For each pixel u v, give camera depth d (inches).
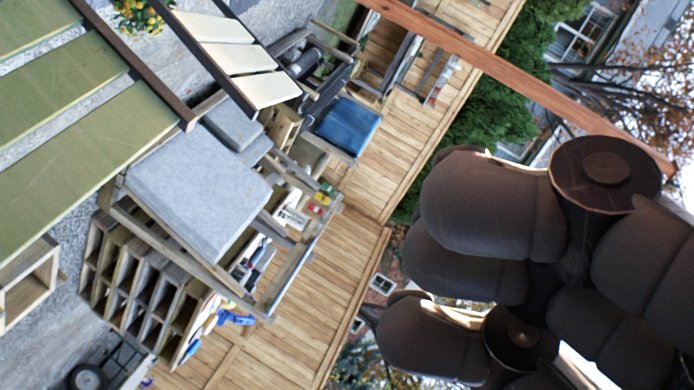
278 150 131.81
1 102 20.23
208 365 203.02
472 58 102.55
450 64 264.37
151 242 100.25
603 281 2.03
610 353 2.29
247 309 95.51
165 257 102.70
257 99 39.62
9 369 101.40
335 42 263.38
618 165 2.19
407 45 254.95
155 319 113.90
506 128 307.70
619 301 1.99
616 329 2.30
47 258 85.04
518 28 284.65
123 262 104.37
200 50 37.96
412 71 282.81
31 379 116.92
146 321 108.75
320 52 176.08
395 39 281.76
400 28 278.66
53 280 88.13
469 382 2.99
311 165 157.92
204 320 113.28
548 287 2.65
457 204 2.39
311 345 229.89
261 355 215.59
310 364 220.61
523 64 292.40
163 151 103.40
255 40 53.41
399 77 284.16
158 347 111.33
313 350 227.83
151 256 101.53
